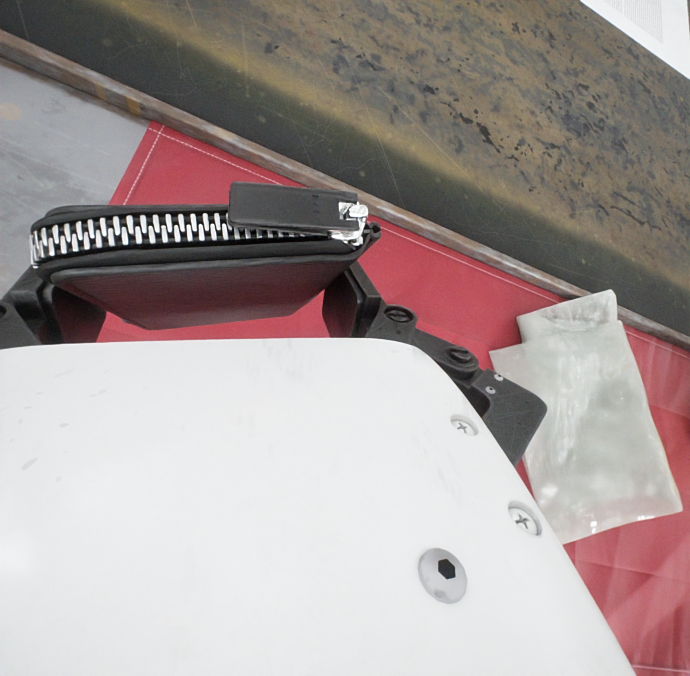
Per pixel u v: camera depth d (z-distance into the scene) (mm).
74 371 63
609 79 448
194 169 246
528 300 320
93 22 247
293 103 286
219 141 250
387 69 328
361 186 290
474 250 301
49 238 74
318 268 100
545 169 370
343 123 298
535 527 56
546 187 364
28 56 220
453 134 337
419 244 294
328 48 311
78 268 75
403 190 303
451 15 375
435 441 63
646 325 351
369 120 308
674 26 541
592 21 466
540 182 363
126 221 76
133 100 234
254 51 285
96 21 248
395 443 60
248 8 292
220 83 269
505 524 53
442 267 297
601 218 382
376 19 338
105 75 242
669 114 478
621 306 362
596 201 386
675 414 350
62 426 52
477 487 57
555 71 414
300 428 59
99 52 244
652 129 456
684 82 512
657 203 423
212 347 75
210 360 71
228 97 269
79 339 108
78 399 57
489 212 330
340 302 134
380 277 275
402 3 354
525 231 340
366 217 85
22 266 202
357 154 296
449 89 349
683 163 462
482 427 70
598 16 474
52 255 74
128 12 257
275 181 264
